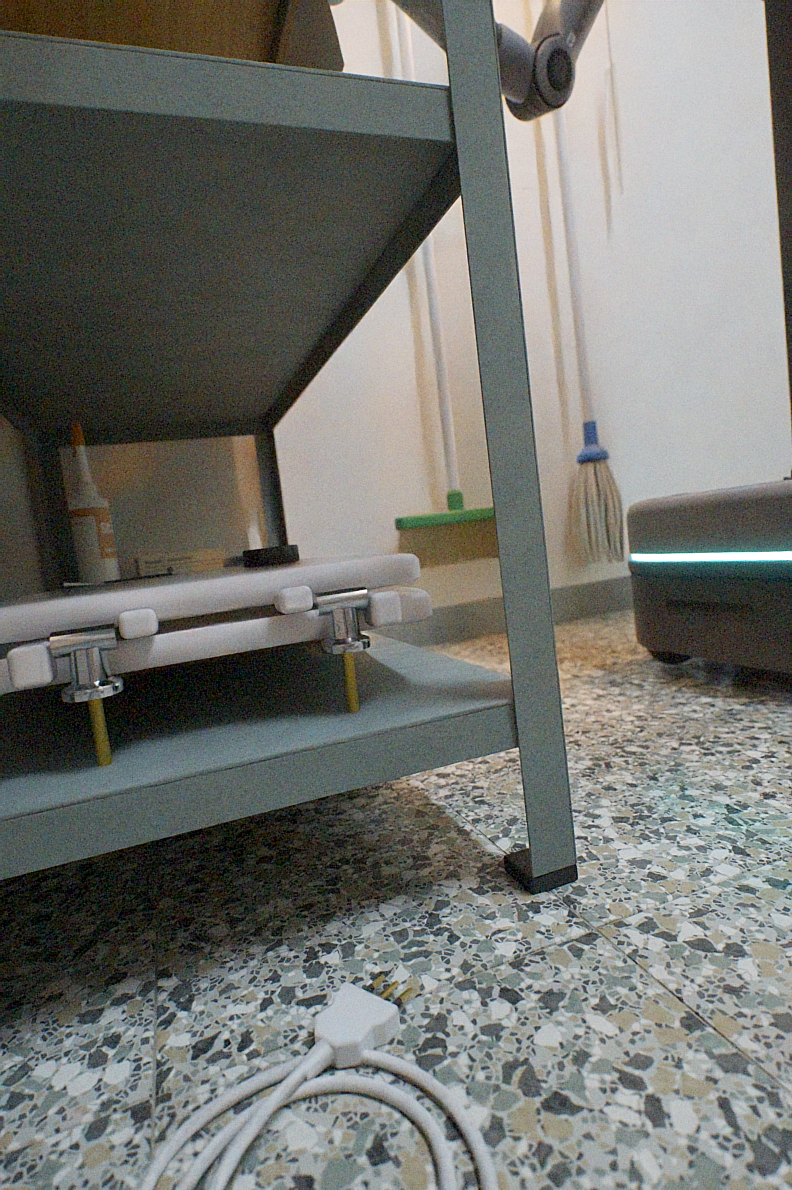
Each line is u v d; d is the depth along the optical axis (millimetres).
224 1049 315
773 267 1668
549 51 950
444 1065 290
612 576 1537
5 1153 275
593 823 499
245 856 516
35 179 408
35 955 415
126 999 361
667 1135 245
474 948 368
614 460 1526
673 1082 267
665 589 872
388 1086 276
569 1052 289
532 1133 253
